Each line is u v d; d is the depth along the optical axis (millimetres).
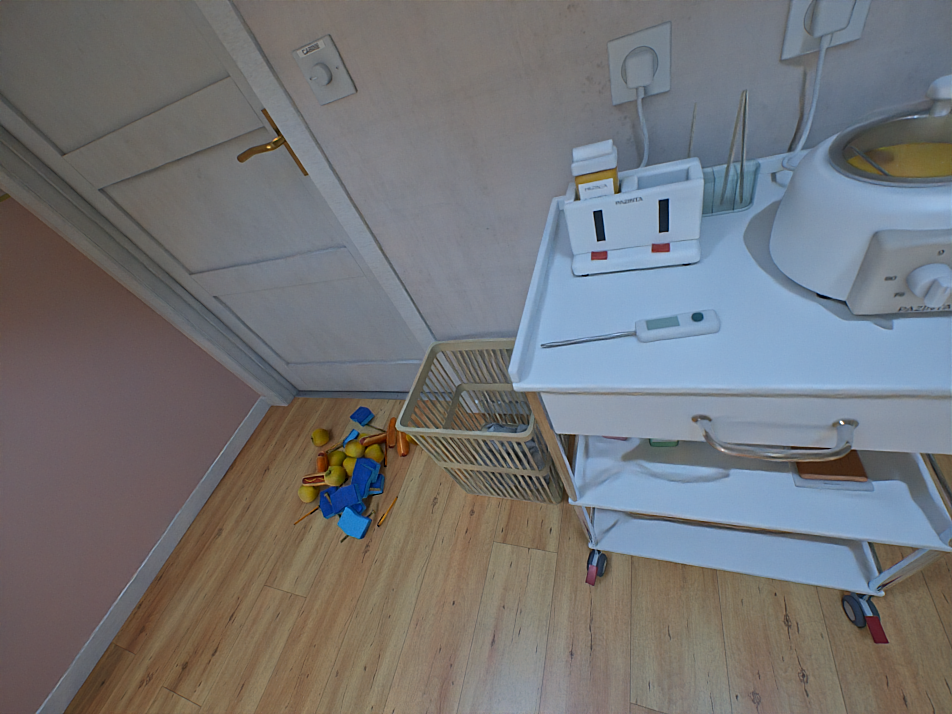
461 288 1017
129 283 1371
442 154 753
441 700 947
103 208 1233
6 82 975
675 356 429
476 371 1295
